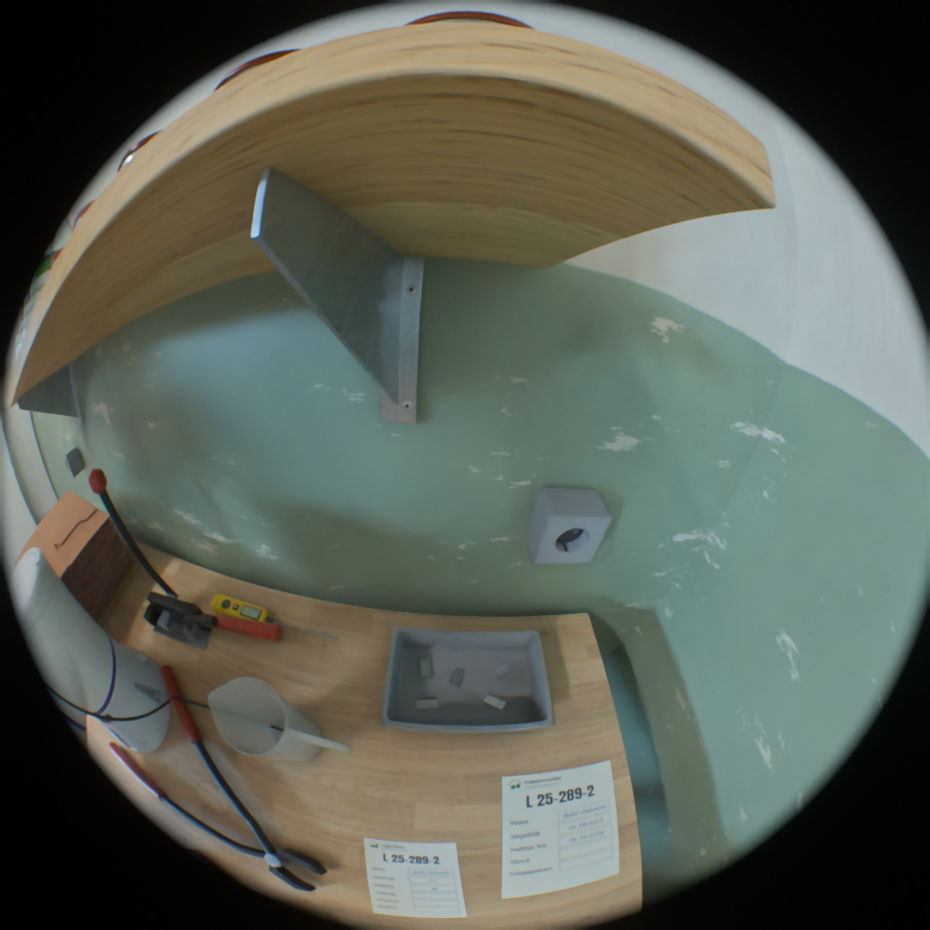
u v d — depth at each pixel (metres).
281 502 0.341
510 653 0.377
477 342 0.249
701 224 0.164
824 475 0.176
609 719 0.276
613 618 0.520
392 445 0.302
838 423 0.149
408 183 0.061
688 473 0.329
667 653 0.432
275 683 0.274
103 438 0.262
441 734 0.264
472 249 0.161
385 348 0.192
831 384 0.153
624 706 0.500
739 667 0.247
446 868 0.086
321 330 0.235
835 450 0.156
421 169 0.051
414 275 0.204
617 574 0.433
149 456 0.294
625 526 0.373
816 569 0.168
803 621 0.163
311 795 0.148
